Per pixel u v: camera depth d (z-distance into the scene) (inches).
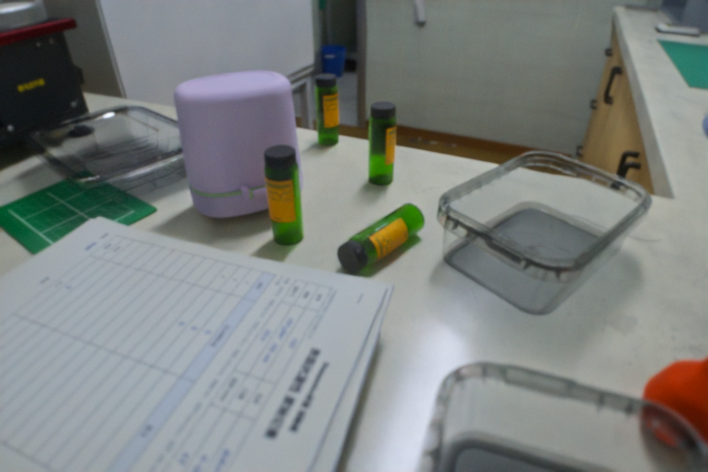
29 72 23.50
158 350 11.01
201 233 18.57
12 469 8.38
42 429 9.14
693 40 54.37
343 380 10.25
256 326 11.68
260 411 9.59
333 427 9.45
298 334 11.44
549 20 88.67
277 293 12.74
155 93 42.60
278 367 10.57
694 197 20.74
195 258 14.13
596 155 64.72
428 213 19.68
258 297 12.61
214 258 14.13
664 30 57.91
